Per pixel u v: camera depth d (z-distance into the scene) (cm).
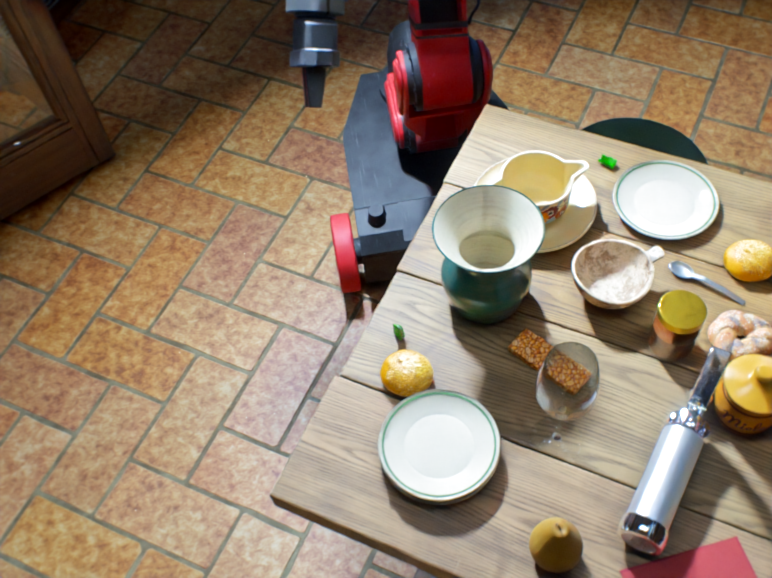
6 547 201.0
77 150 250.2
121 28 294.7
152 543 199.4
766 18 277.8
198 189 255.0
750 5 281.4
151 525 201.6
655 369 129.6
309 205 248.9
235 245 243.0
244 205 250.7
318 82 138.1
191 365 223.7
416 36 178.8
